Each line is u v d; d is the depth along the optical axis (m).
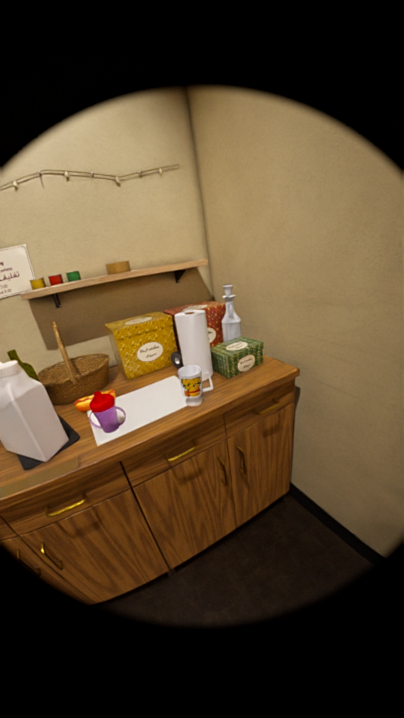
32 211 0.907
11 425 0.612
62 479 0.599
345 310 0.773
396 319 0.638
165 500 0.836
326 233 0.740
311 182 0.715
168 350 1.140
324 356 0.905
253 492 1.110
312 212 0.754
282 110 0.674
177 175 1.155
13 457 0.676
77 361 1.116
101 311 1.177
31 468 0.626
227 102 0.846
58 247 1.002
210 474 0.914
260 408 0.946
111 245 1.110
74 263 1.055
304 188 0.745
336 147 0.597
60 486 0.602
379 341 0.702
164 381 1.022
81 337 1.164
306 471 1.198
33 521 0.606
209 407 0.805
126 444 0.689
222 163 1.024
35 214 0.916
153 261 1.232
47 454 0.643
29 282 0.981
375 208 0.584
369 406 0.794
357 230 0.651
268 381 0.909
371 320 0.706
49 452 0.650
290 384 1.000
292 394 1.028
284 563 1.025
